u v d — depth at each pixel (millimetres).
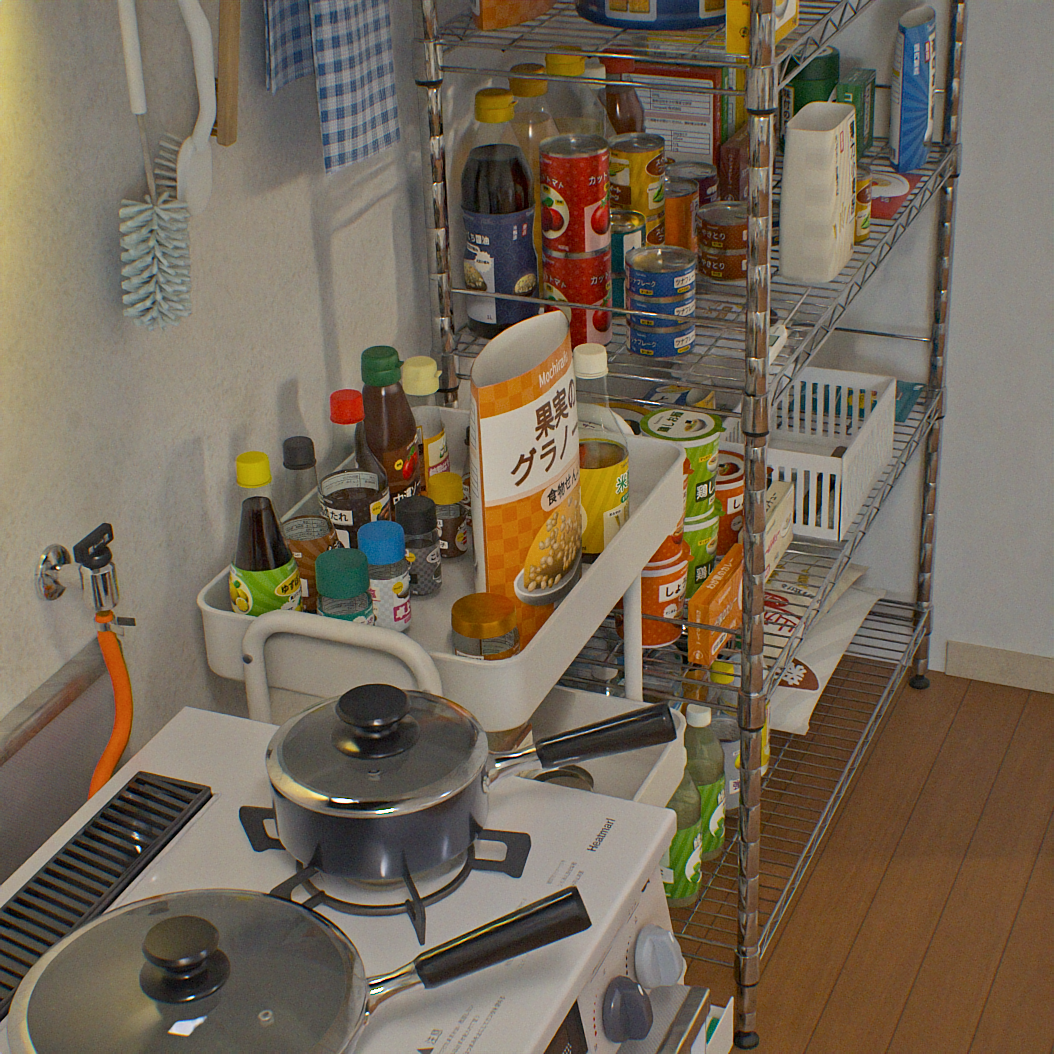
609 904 1542
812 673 2971
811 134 2371
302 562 1942
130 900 1566
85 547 1690
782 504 2590
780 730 2884
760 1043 2583
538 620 1896
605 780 2283
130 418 1815
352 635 1785
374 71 1980
